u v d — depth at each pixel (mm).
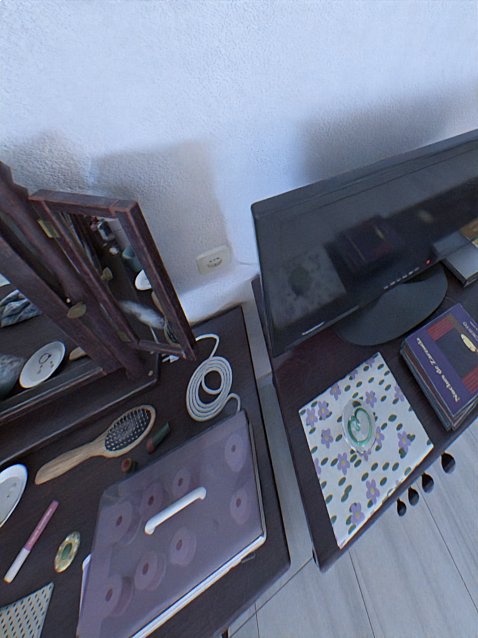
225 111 527
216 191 602
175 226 593
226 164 582
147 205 540
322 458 477
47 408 583
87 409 581
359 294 602
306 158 683
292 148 648
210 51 466
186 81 470
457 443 999
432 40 703
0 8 333
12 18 341
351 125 705
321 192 392
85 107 419
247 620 719
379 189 451
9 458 522
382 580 768
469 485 914
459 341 593
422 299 704
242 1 454
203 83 485
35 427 558
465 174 578
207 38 455
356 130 722
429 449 473
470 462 959
